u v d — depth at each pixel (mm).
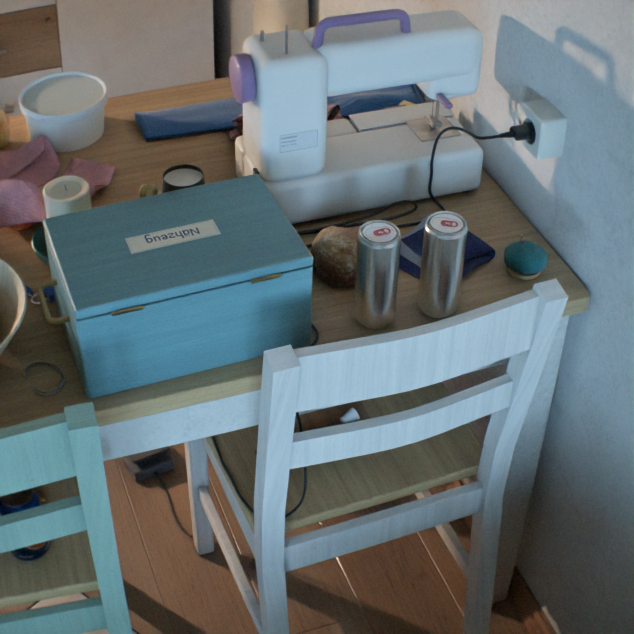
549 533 1950
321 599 2118
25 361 1499
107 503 1386
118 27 3120
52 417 1273
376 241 1482
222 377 1488
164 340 1437
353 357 1390
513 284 1657
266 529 1604
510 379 1595
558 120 1612
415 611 2100
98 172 1833
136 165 1877
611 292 1600
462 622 2081
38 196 1703
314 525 2260
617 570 1734
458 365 1468
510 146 1802
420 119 1846
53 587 1567
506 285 1654
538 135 1621
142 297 1383
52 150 1878
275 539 1628
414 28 1662
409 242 1721
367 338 1395
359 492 1731
